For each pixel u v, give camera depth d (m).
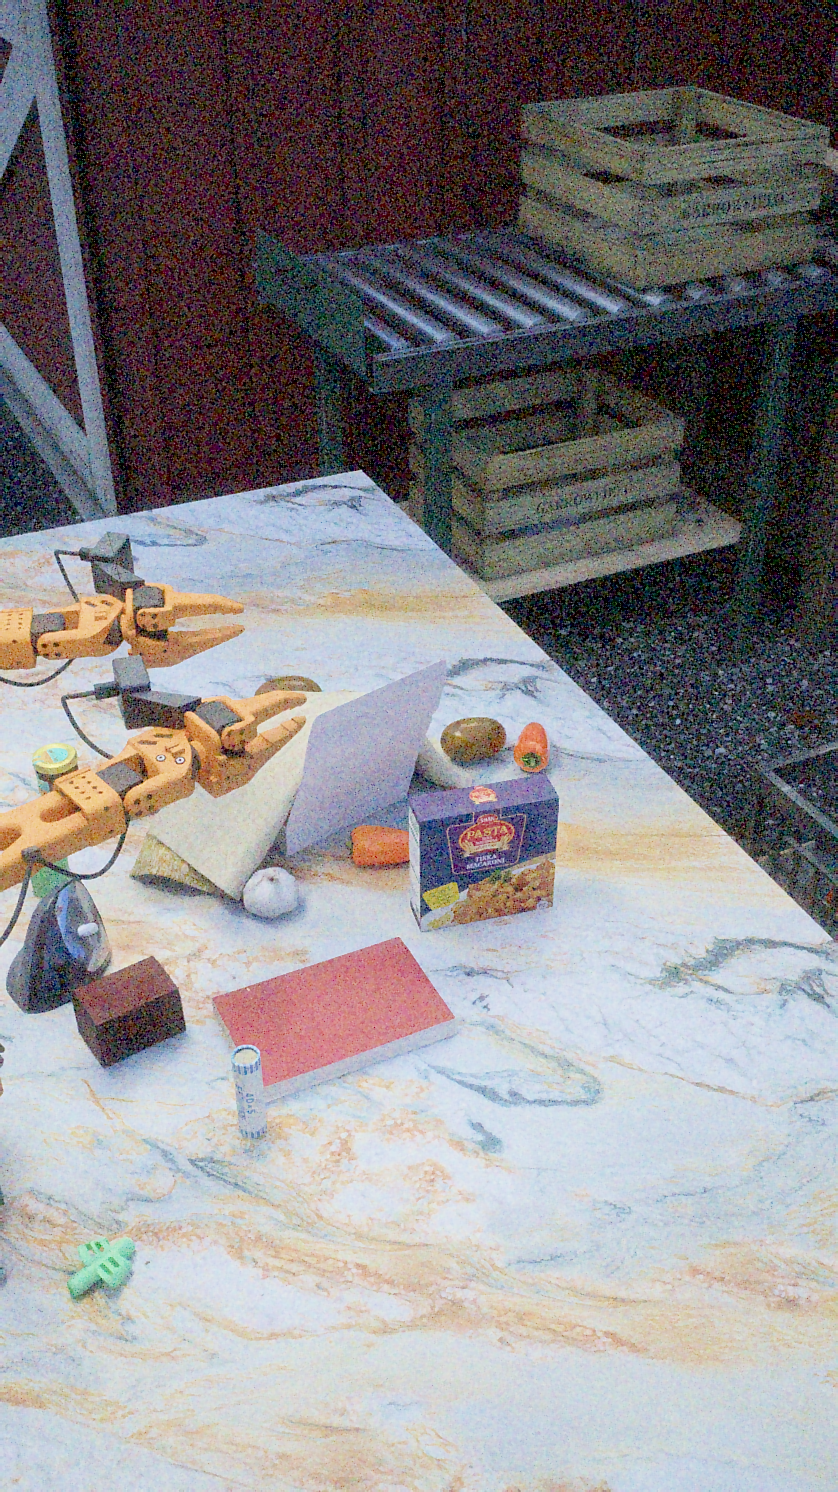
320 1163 1.110
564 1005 1.247
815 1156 1.113
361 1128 1.138
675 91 2.927
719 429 4.057
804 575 3.141
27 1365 0.973
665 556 2.970
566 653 3.203
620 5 3.278
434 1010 1.221
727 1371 0.967
